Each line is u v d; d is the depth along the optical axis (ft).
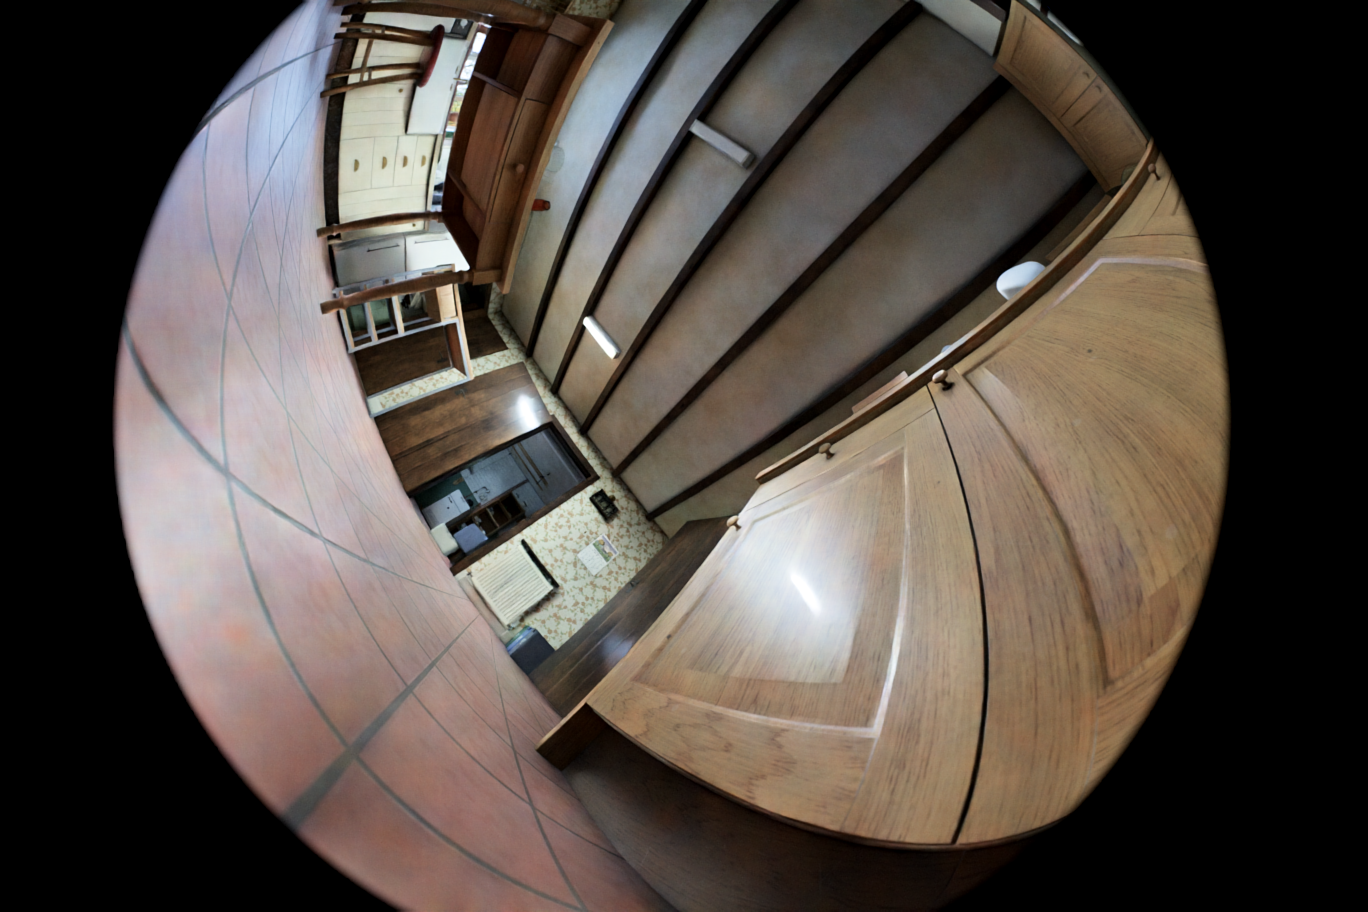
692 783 0.666
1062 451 0.508
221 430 0.201
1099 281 0.570
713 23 3.872
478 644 2.461
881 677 0.541
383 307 10.527
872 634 0.682
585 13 4.247
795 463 2.755
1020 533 0.496
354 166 3.511
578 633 6.144
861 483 1.520
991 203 3.064
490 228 3.006
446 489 17.951
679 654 1.276
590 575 10.153
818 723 0.540
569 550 10.253
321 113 1.369
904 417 1.725
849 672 0.615
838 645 0.730
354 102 2.289
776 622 1.049
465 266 8.442
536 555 9.199
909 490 1.107
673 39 4.439
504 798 0.380
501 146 2.354
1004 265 3.272
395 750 0.238
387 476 4.019
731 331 7.490
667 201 6.953
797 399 7.140
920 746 0.296
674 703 0.939
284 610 0.219
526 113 2.035
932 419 1.396
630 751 0.973
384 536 1.465
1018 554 0.461
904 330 5.107
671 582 6.618
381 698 0.336
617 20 4.722
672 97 5.480
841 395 6.217
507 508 19.283
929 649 0.486
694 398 8.743
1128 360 0.330
